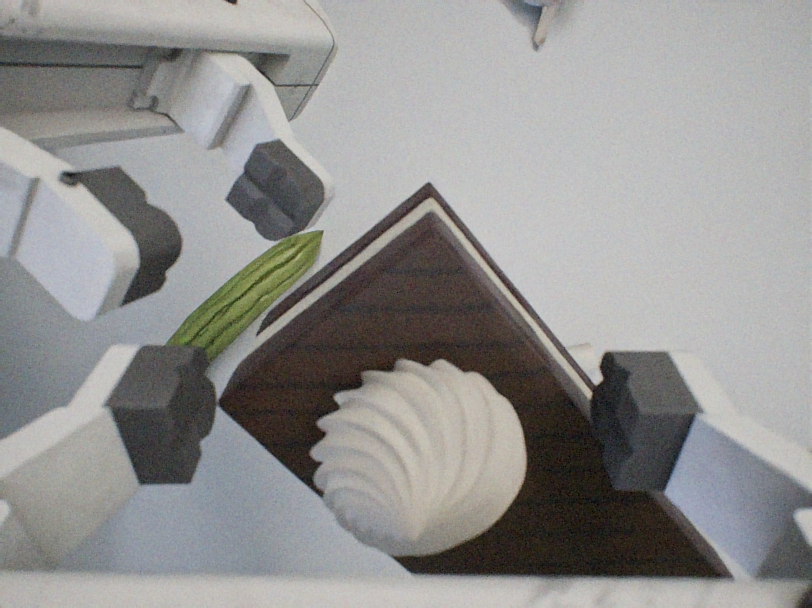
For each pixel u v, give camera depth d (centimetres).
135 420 8.5
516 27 48.2
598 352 42.3
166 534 42.2
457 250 9.7
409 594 5.2
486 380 10.2
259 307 42.3
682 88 45.9
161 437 8.7
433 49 48.5
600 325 42.7
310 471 11.1
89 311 9.2
